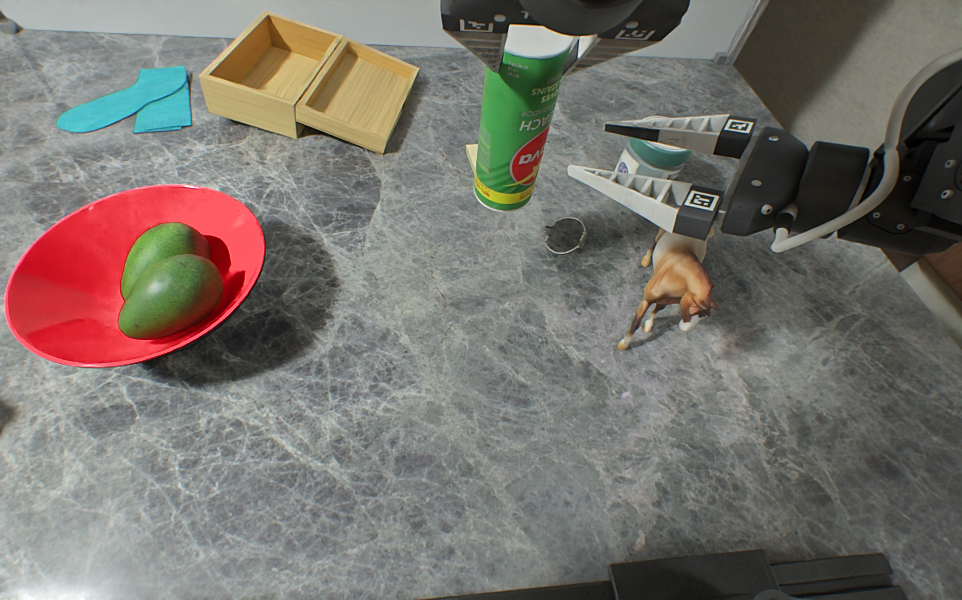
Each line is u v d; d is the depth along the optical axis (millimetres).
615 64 934
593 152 754
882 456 486
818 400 519
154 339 460
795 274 631
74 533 384
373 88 774
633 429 480
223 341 498
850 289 624
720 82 928
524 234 631
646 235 651
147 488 408
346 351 504
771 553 421
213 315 474
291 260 571
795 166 316
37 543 378
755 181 309
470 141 743
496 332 535
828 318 591
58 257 464
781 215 301
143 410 448
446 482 433
